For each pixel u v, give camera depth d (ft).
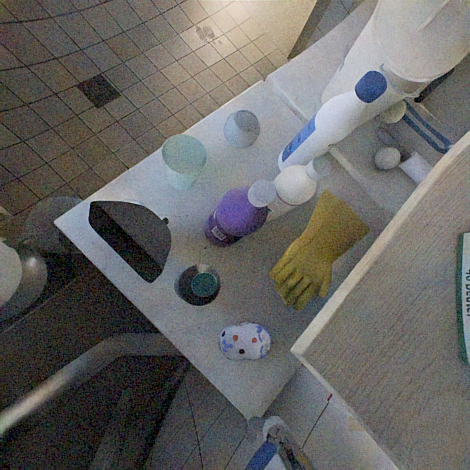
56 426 3.652
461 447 0.793
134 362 3.993
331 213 2.095
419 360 0.822
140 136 5.152
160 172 1.839
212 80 5.856
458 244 0.959
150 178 1.812
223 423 2.144
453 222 0.984
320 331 0.757
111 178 4.843
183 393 3.243
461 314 0.880
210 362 1.673
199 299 1.234
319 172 1.309
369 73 1.312
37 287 3.566
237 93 5.960
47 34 5.091
